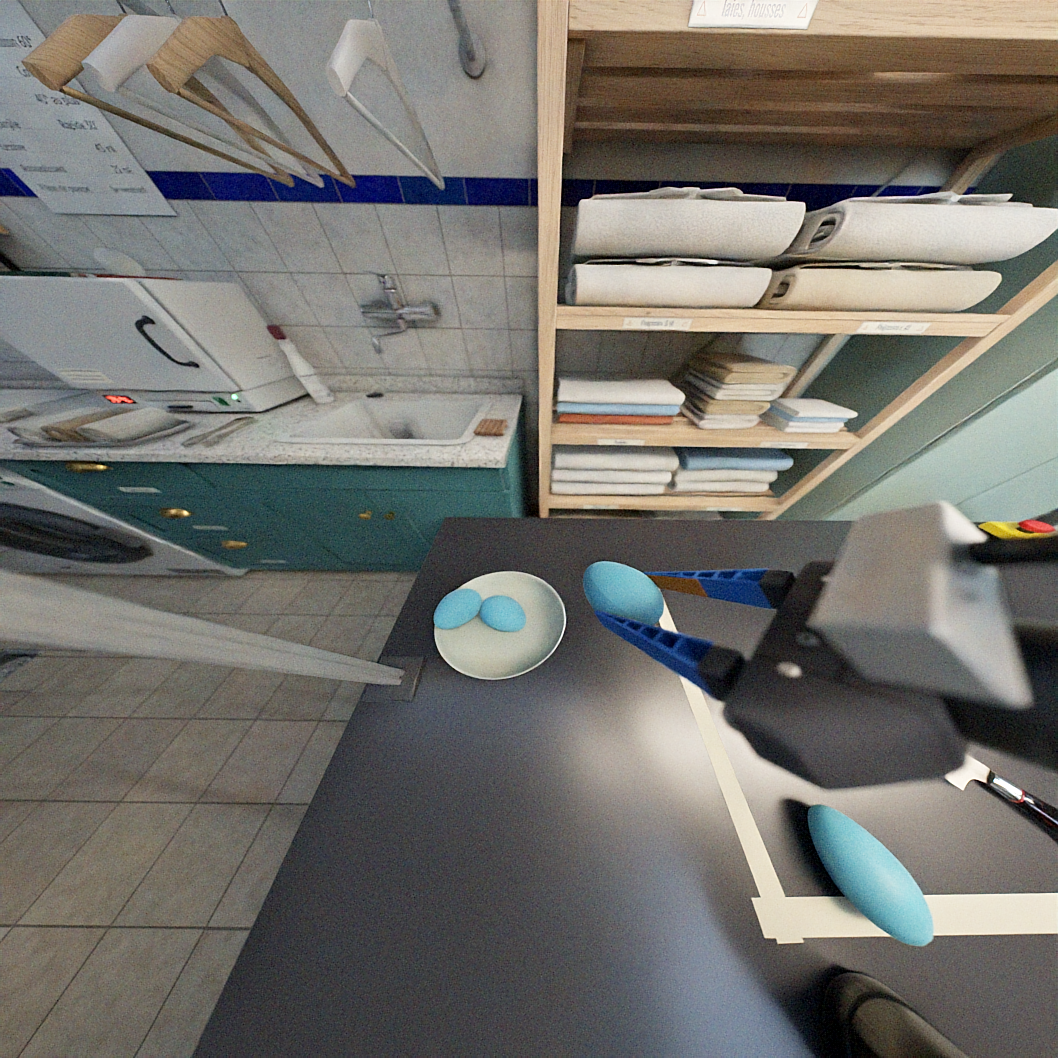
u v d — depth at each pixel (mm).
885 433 772
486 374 986
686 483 1039
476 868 245
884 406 776
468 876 241
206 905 590
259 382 804
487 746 311
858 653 74
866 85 413
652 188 627
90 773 749
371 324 859
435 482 720
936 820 271
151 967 535
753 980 206
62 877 616
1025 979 208
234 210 663
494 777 291
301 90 531
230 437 692
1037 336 535
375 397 970
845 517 922
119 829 672
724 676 115
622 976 207
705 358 778
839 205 453
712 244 480
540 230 432
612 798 280
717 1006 198
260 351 804
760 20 299
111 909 585
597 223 459
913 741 78
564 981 205
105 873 621
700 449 991
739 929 223
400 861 247
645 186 624
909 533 94
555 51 314
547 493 972
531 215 664
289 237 700
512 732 321
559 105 342
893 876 215
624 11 297
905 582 75
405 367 969
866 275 514
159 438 681
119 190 636
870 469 806
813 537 596
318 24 479
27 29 484
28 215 673
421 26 480
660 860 250
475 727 325
